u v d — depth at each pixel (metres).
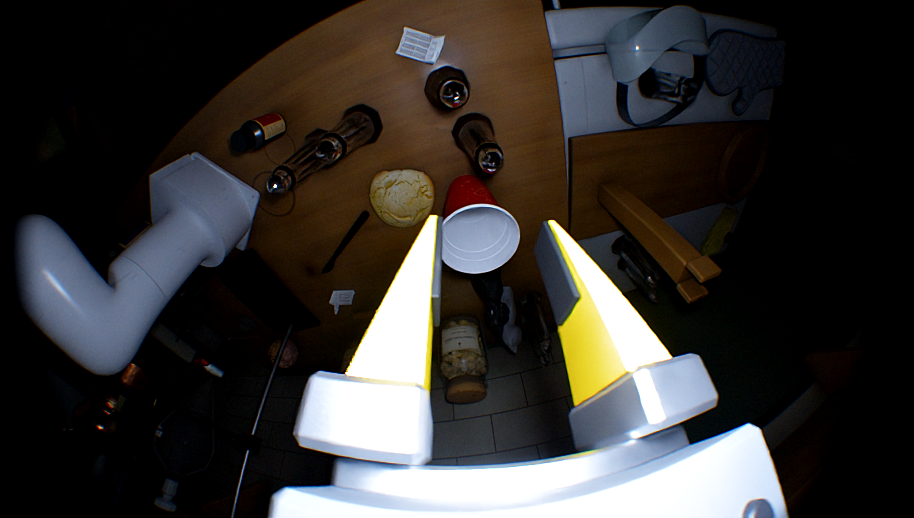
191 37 0.601
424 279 0.056
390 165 0.288
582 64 0.244
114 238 0.942
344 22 0.185
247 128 0.187
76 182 0.622
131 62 0.534
